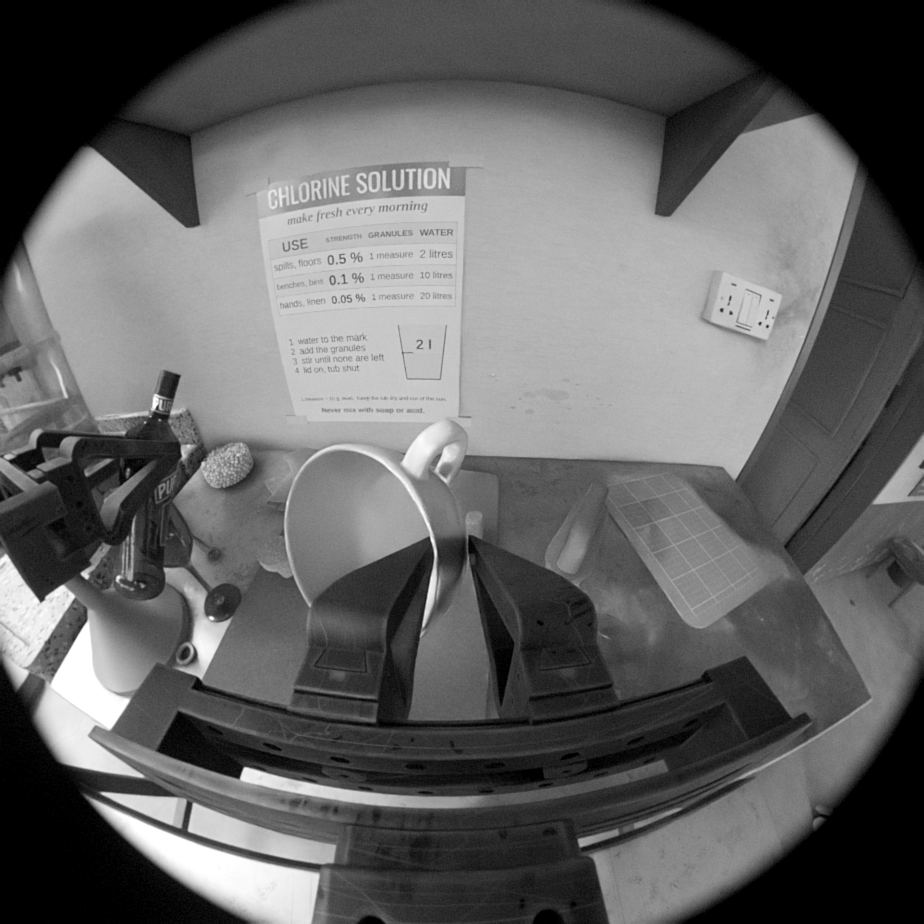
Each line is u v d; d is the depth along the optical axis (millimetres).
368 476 177
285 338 439
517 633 67
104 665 183
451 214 337
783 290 344
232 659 259
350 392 503
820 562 953
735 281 333
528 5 96
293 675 261
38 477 58
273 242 343
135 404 498
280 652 278
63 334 362
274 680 252
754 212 279
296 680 53
